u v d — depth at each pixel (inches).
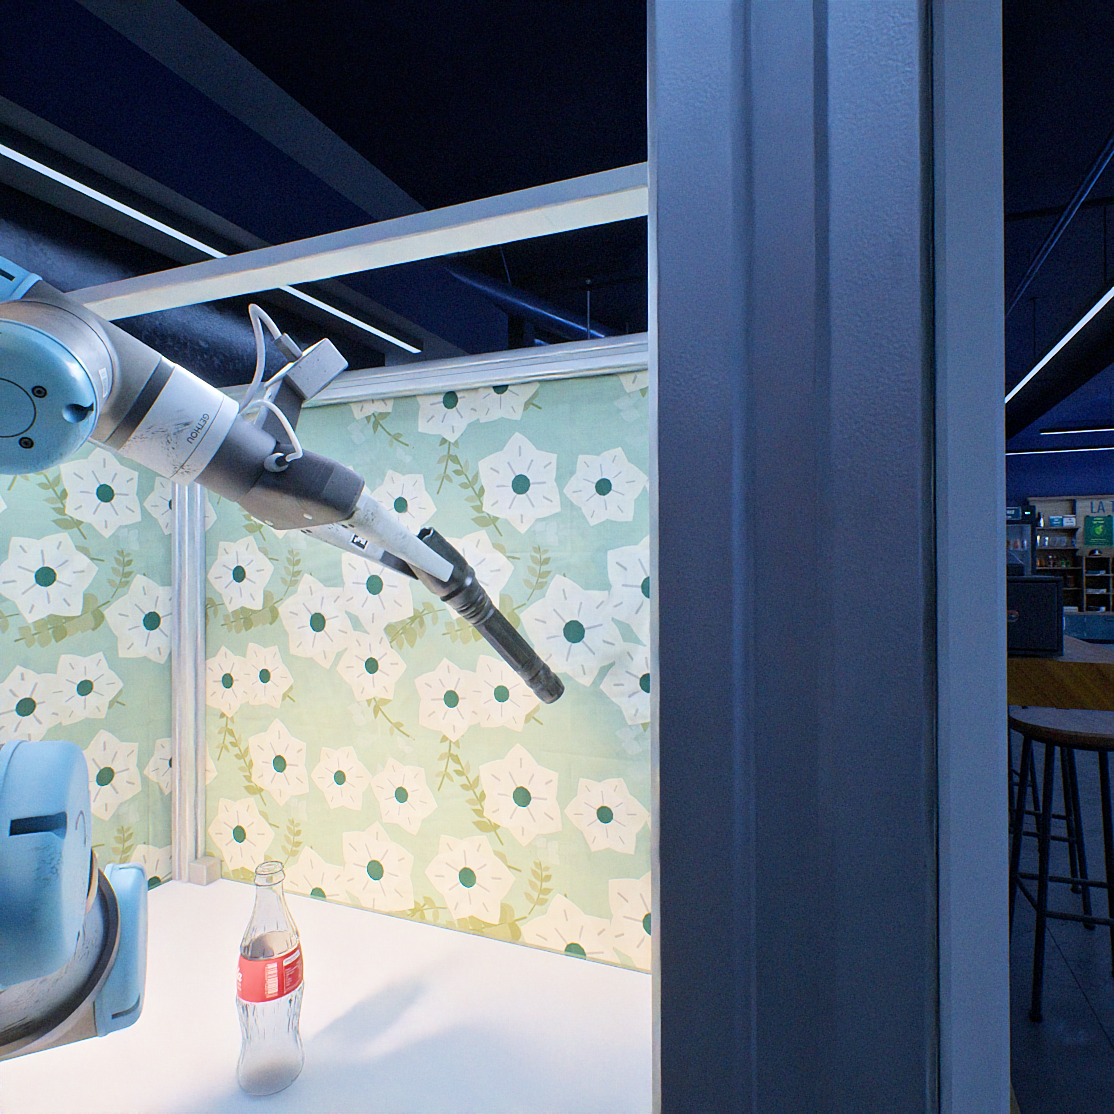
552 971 28.69
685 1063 3.13
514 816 30.84
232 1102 21.78
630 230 174.67
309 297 123.23
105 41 84.03
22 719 30.47
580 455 29.73
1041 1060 66.20
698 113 3.12
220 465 16.95
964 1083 2.72
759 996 3.27
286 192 111.15
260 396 35.30
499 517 31.17
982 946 2.70
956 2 2.74
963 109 2.73
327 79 119.75
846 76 2.89
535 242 181.03
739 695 3.07
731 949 3.06
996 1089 2.68
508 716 30.97
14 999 11.85
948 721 2.75
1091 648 40.59
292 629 35.60
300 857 35.35
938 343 2.79
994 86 2.70
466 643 31.78
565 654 29.95
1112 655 37.57
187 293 23.46
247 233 104.48
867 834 2.85
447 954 29.97
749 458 3.14
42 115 77.37
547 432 30.31
